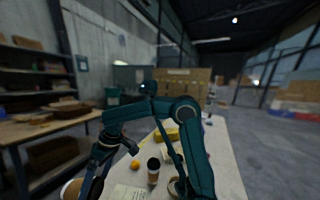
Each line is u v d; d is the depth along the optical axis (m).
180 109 0.202
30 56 2.380
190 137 0.211
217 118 1.384
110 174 0.547
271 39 12.834
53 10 2.482
